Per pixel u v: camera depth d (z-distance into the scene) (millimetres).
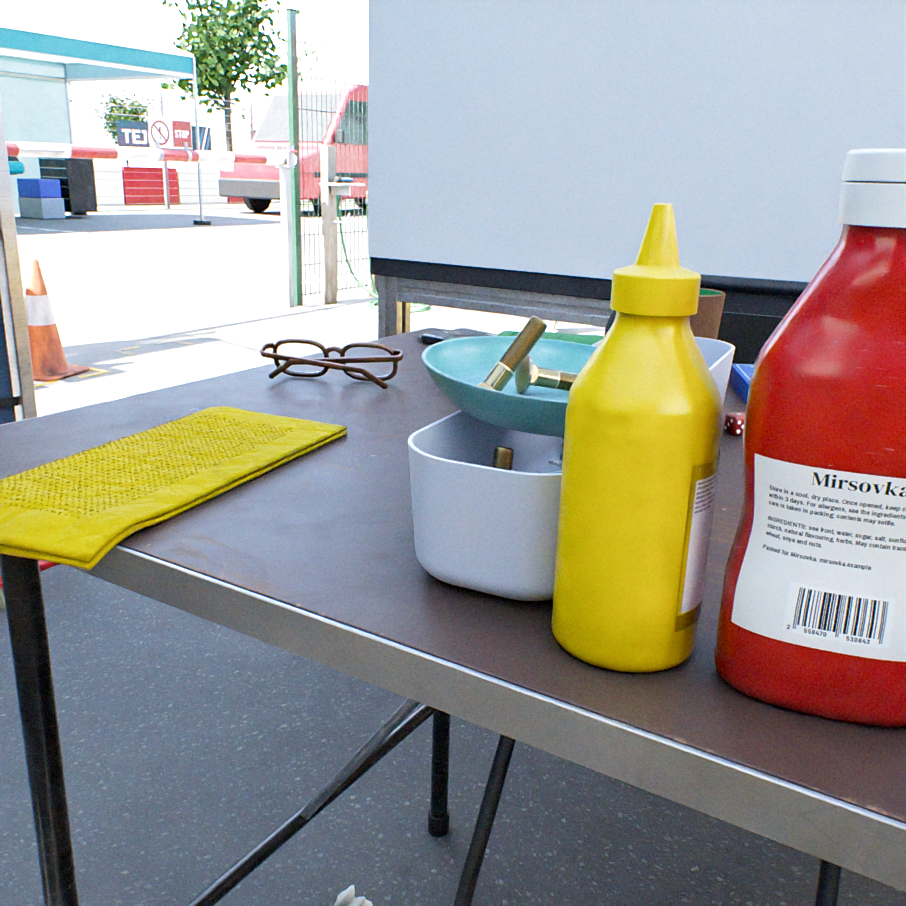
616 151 1374
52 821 696
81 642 1783
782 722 338
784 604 332
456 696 373
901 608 319
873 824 291
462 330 1074
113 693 1615
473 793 1383
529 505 397
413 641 388
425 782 1404
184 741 1487
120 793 1361
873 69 1163
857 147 1194
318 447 649
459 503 411
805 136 1225
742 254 1307
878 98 1167
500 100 1461
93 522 486
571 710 344
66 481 551
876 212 293
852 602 322
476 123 1494
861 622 323
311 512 529
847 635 326
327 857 1247
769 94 1238
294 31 5664
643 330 339
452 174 1542
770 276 1293
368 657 395
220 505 535
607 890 1204
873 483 309
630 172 1370
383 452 645
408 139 1574
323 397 794
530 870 1234
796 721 339
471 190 1529
